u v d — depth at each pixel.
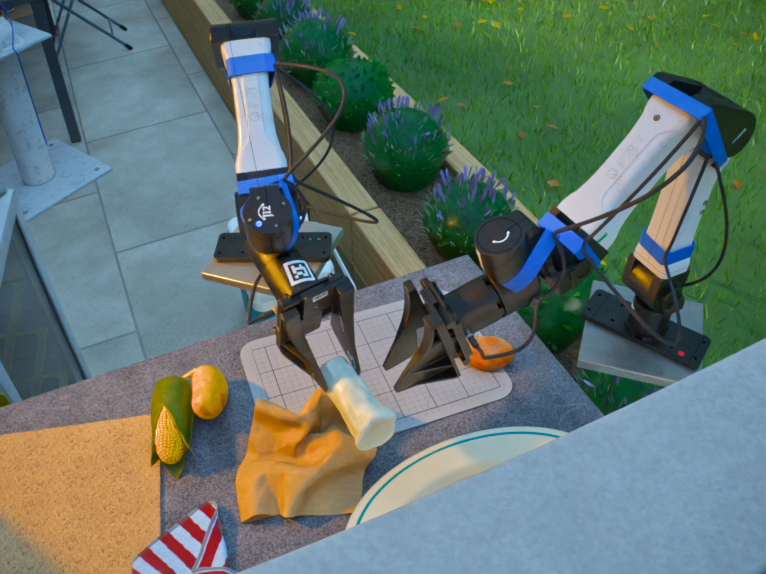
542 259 0.796
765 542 0.343
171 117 3.421
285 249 0.865
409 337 0.879
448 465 0.934
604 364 1.058
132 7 4.524
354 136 2.588
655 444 0.390
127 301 2.490
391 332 1.132
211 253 2.672
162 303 2.480
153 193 2.959
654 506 0.361
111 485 0.927
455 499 0.368
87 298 2.501
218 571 0.831
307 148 2.450
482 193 1.988
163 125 3.367
